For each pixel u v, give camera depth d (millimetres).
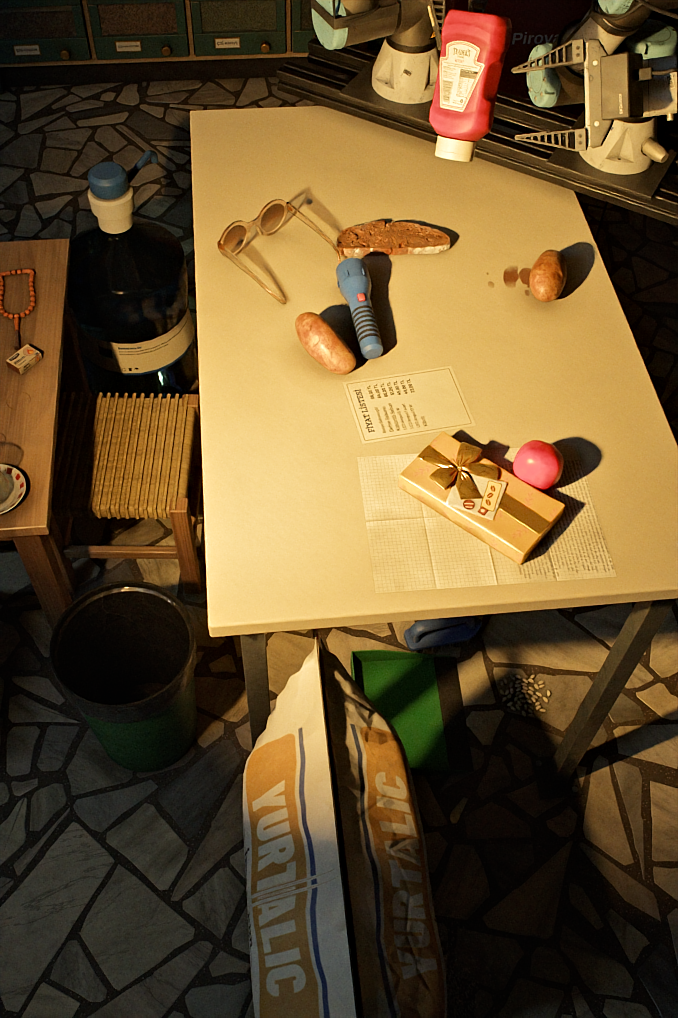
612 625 2033
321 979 1094
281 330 1435
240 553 1205
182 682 1588
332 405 1351
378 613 1163
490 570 1200
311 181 1646
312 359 1402
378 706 1909
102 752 1842
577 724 1639
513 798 1812
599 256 1553
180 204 2806
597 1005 1610
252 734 1489
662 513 1258
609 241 2764
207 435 1314
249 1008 1593
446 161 1690
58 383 1721
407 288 1496
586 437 1330
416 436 1323
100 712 1552
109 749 1755
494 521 1211
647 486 1284
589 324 1461
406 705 1911
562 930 1678
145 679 1912
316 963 1103
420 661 1968
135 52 3029
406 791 1274
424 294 1489
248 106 3106
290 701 1293
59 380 1732
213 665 1954
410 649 1955
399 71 1675
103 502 1819
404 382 1380
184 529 1856
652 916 1695
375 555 1208
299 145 1705
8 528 1531
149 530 2141
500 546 1205
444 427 1333
